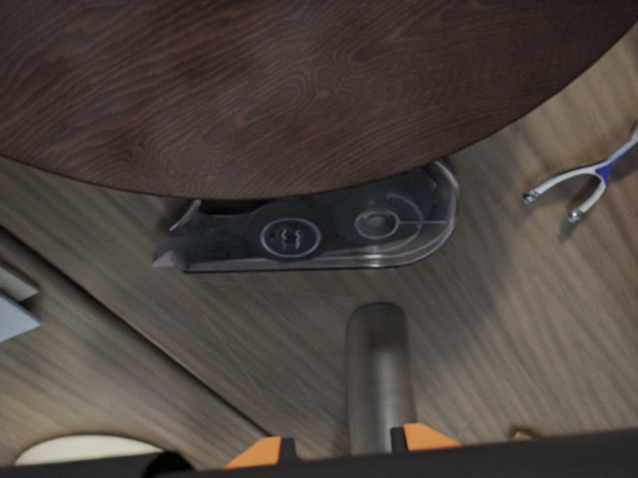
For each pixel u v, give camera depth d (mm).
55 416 393
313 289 329
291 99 219
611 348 367
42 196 287
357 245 291
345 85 217
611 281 332
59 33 209
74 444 399
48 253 309
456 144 205
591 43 187
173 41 218
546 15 194
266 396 386
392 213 279
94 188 285
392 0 212
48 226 298
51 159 206
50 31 208
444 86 208
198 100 218
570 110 267
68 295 328
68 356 357
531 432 419
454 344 360
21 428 400
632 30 246
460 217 302
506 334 356
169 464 54
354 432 322
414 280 327
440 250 315
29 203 289
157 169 214
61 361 360
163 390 379
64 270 316
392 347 325
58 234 301
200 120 218
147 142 215
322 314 342
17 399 381
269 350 359
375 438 304
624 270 327
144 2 215
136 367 365
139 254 311
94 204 291
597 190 288
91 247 307
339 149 215
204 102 219
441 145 207
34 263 314
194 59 218
